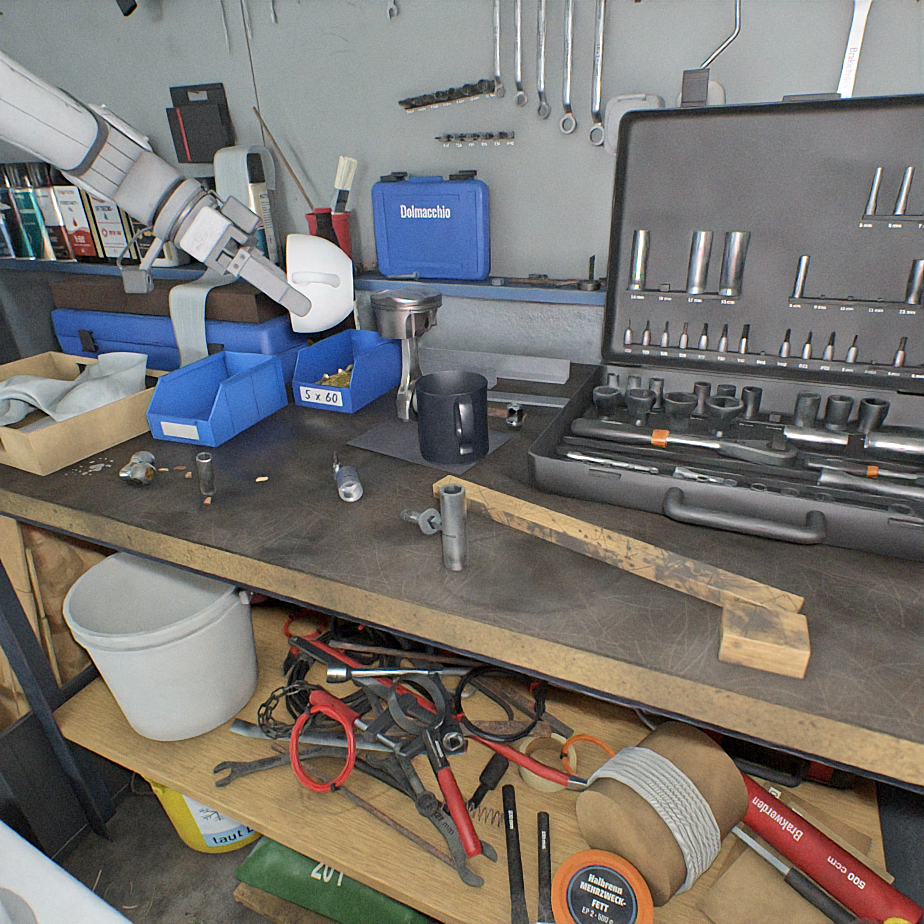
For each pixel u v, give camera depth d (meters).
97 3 1.142
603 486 0.631
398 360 0.992
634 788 0.775
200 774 0.997
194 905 1.124
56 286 1.116
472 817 0.895
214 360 0.921
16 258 1.434
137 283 0.647
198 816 1.138
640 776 0.788
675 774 0.788
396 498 0.675
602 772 0.822
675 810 0.755
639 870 0.770
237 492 0.699
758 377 0.826
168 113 1.152
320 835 0.901
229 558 0.603
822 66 0.764
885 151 0.718
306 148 1.095
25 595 1.082
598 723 1.058
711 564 0.552
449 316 1.158
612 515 0.629
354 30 0.975
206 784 0.981
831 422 0.767
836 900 0.797
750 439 0.764
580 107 0.891
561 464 0.639
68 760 1.129
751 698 0.423
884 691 0.420
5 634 0.997
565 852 0.868
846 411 0.755
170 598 1.188
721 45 0.767
